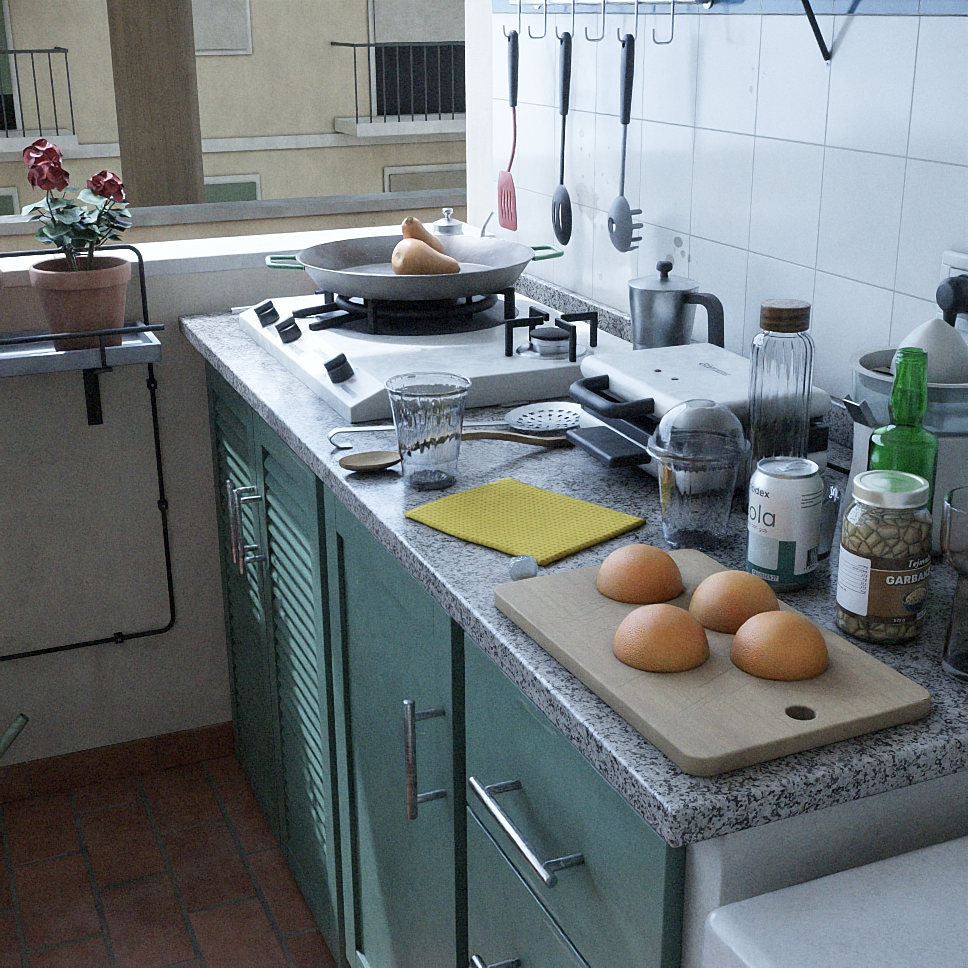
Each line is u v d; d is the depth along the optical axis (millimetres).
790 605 1232
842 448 1665
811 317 1719
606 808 1094
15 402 2361
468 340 2020
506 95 2472
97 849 2429
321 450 1672
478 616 1217
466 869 1487
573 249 2307
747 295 1844
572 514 1445
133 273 2366
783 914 894
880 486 1134
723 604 1142
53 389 2380
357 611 1731
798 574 1247
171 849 2427
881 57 1533
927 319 1522
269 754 2347
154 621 2585
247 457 2196
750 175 1799
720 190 1870
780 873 992
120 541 2511
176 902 2284
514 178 2489
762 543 1246
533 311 1986
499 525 1418
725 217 1868
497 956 1389
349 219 6424
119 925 2227
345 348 1979
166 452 2494
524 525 1417
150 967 2130
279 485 2038
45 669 2530
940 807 1038
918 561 1131
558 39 2102
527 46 2364
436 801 1534
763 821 952
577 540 1370
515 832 1180
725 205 1864
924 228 1506
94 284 2167
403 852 1687
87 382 2393
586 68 2177
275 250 2454
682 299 1770
